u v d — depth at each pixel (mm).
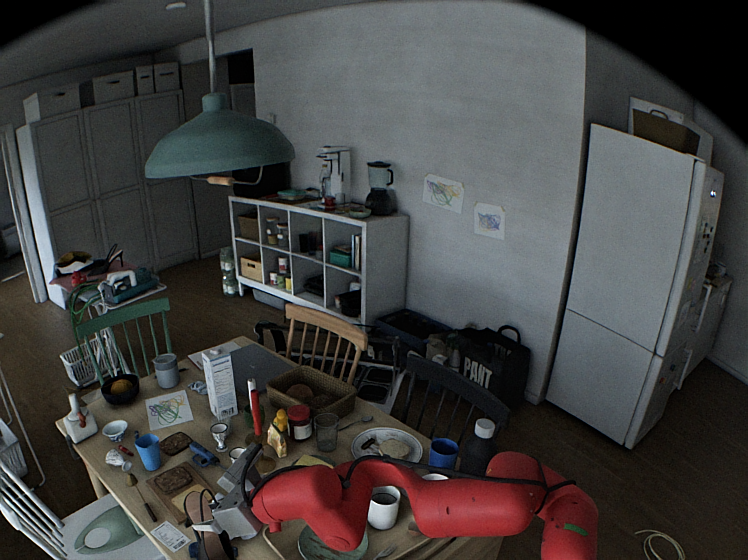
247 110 4050
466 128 2208
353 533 844
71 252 2762
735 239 2823
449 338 3113
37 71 2603
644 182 1722
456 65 1912
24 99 2973
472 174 2411
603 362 2594
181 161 880
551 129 1855
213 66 794
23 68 2264
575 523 714
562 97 1661
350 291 3420
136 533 1842
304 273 3635
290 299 3774
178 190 4317
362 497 862
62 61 2530
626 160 1710
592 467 2713
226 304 4132
